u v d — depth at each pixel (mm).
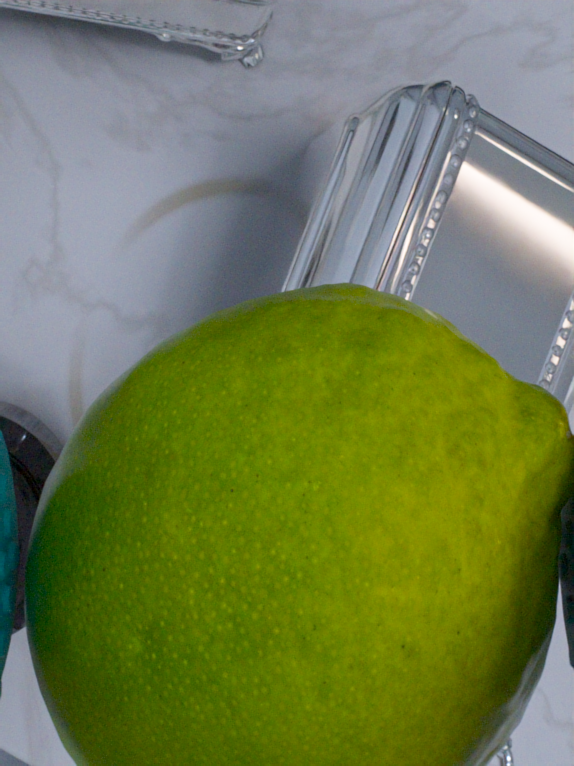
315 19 346
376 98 261
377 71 350
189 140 344
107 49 338
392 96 255
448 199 252
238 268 349
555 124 360
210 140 345
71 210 340
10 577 121
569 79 360
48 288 341
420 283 253
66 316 343
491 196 254
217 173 346
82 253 342
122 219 343
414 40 351
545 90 359
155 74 340
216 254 348
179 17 296
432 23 352
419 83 255
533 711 377
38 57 335
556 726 379
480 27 354
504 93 357
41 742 353
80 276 342
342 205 257
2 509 118
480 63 355
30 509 302
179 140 343
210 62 342
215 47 323
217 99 344
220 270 349
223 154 345
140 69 340
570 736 380
